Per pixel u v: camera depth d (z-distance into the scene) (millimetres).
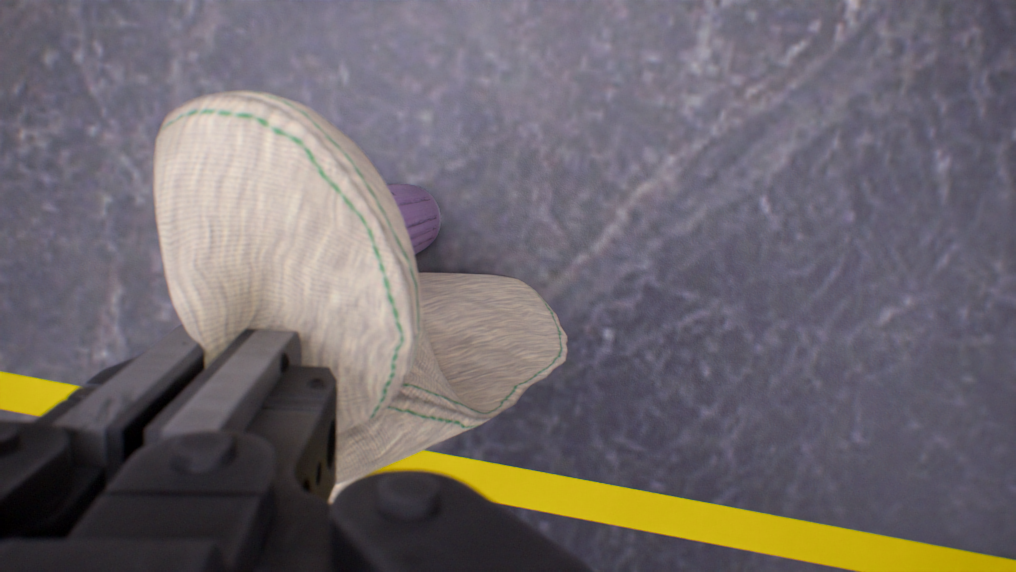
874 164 280
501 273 296
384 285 103
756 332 291
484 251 296
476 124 290
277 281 108
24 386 318
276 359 100
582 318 296
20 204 308
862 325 288
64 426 77
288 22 291
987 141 276
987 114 275
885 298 286
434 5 286
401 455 148
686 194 287
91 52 298
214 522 60
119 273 309
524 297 273
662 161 286
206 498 63
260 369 94
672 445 299
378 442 140
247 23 292
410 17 287
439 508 64
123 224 306
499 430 304
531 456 304
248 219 102
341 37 290
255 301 108
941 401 289
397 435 145
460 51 287
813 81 278
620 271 292
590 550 307
